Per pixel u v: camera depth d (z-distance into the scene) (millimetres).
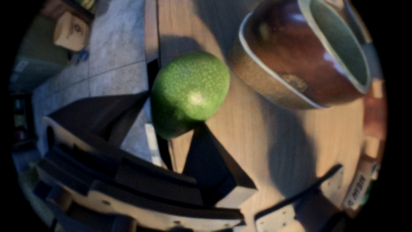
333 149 132
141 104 85
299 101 87
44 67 730
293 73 63
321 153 134
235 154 139
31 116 1156
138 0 932
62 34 635
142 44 981
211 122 136
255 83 114
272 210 140
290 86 77
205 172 78
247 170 140
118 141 68
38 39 502
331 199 142
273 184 141
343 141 130
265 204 145
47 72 851
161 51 131
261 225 138
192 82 74
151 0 123
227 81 86
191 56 78
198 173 83
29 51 439
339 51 52
